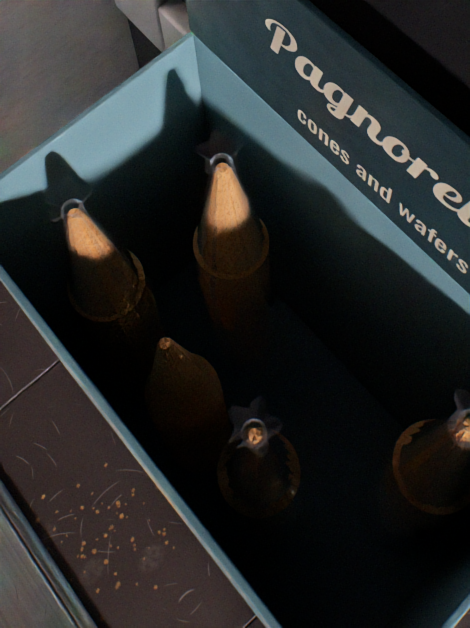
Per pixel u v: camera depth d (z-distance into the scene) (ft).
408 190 1.374
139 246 2.173
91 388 1.375
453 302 1.501
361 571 2.082
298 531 2.130
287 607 2.049
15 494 2.205
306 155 1.627
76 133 1.641
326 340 2.317
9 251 1.745
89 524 2.165
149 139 1.857
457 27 1.180
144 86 1.705
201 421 1.811
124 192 1.931
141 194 1.996
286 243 2.069
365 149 1.408
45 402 2.317
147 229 2.142
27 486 2.214
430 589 1.760
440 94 1.317
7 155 2.365
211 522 2.146
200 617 2.056
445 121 1.171
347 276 1.862
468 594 1.216
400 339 1.838
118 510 2.179
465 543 1.902
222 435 2.056
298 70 1.427
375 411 2.266
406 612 1.823
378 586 2.065
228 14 1.515
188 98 1.862
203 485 2.189
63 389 2.333
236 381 2.316
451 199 1.279
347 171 1.520
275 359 2.342
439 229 1.371
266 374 2.323
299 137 1.600
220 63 1.691
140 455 1.322
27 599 2.061
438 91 1.316
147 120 1.799
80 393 2.326
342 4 1.393
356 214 1.608
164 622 2.053
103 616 2.063
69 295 1.793
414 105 1.198
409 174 1.337
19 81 2.195
